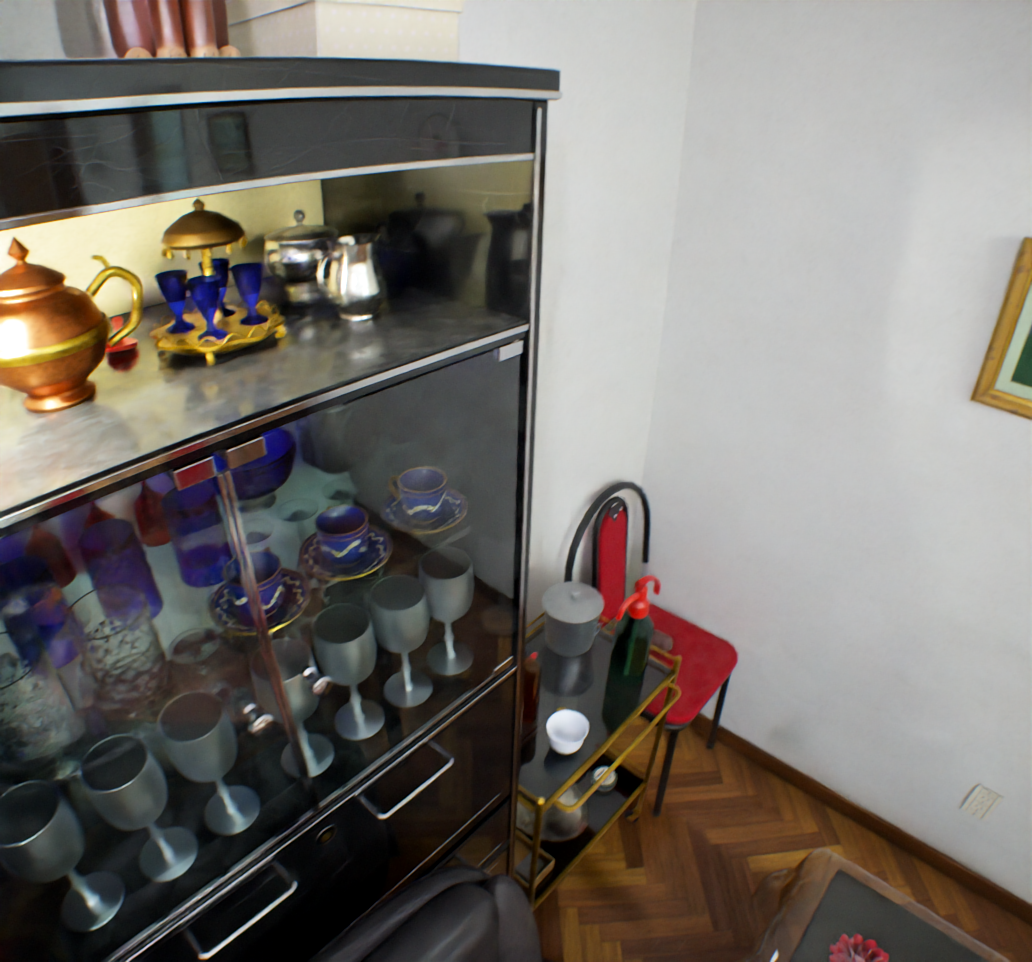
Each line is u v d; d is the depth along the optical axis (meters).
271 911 0.766
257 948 0.772
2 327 0.452
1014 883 1.642
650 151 1.475
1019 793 1.548
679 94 1.476
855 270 1.404
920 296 1.326
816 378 1.570
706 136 1.512
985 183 1.153
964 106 1.124
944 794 1.712
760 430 1.733
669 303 1.774
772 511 1.799
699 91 1.475
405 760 0.871
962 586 1.488
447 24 0.578
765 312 1.596
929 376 1.377
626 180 1.448
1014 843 1.603
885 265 1.353
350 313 0.693
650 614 2.135
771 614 1.928
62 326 0.474
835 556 1.712
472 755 1.011
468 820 1.097
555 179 1.273
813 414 1.611
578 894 1.792
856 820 1.955
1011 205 1.137
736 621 2.031
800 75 1.308
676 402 1.884
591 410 1.701
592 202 1.388
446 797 1.001
